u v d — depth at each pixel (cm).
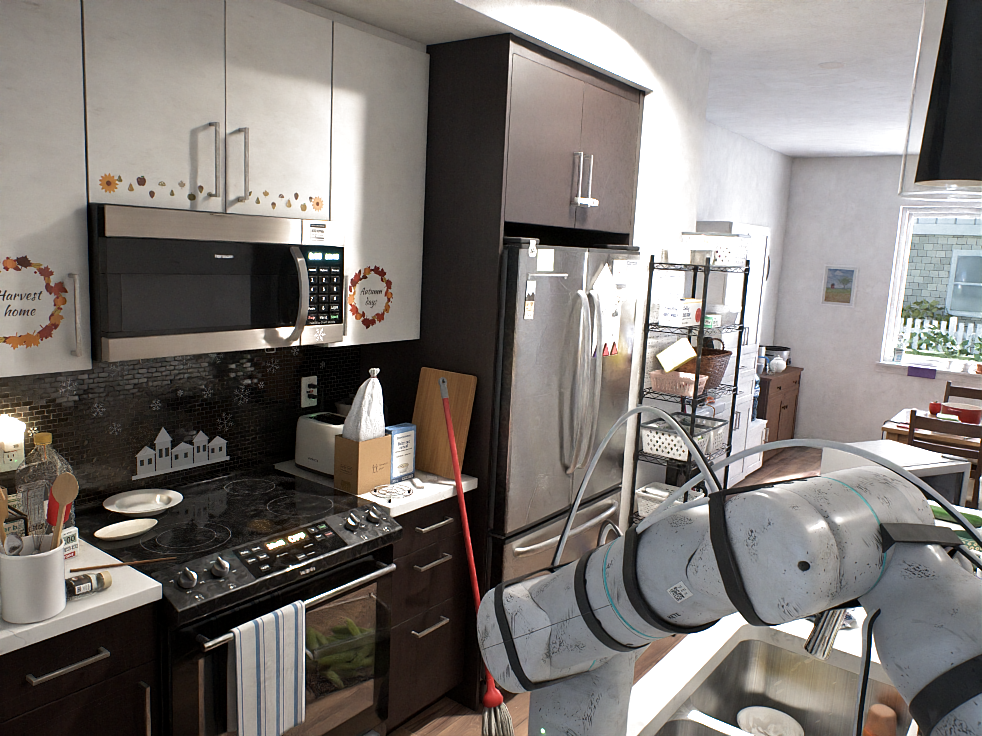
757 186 657.3
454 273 276.4
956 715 51.9
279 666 202.0
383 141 260.7
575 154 292.5
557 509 304.9
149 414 240.3
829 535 55.2
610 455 335.8
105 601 171.6
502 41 254.6
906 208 678.6
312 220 244.6
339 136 245.3
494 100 258.8
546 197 282.2
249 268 216.2
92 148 185.3
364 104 251.8
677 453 349.9
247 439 271.0
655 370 369.4
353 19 246.0
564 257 283.7
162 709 188.2
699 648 163.7
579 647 79.0
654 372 357.8
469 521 281.5
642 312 349.9
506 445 274.0
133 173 194.0
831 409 725.3
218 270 208.4
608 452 333.8
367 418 252.9
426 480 272.0
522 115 263.7
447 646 280.9
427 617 269.0
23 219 175.3
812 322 728.3
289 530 218.0
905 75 395.0
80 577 172.5
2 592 159.6
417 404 287.0
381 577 239.5
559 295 284.5
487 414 273.3
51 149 178.0
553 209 287.0
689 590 64.7
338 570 224.0
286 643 203.1
